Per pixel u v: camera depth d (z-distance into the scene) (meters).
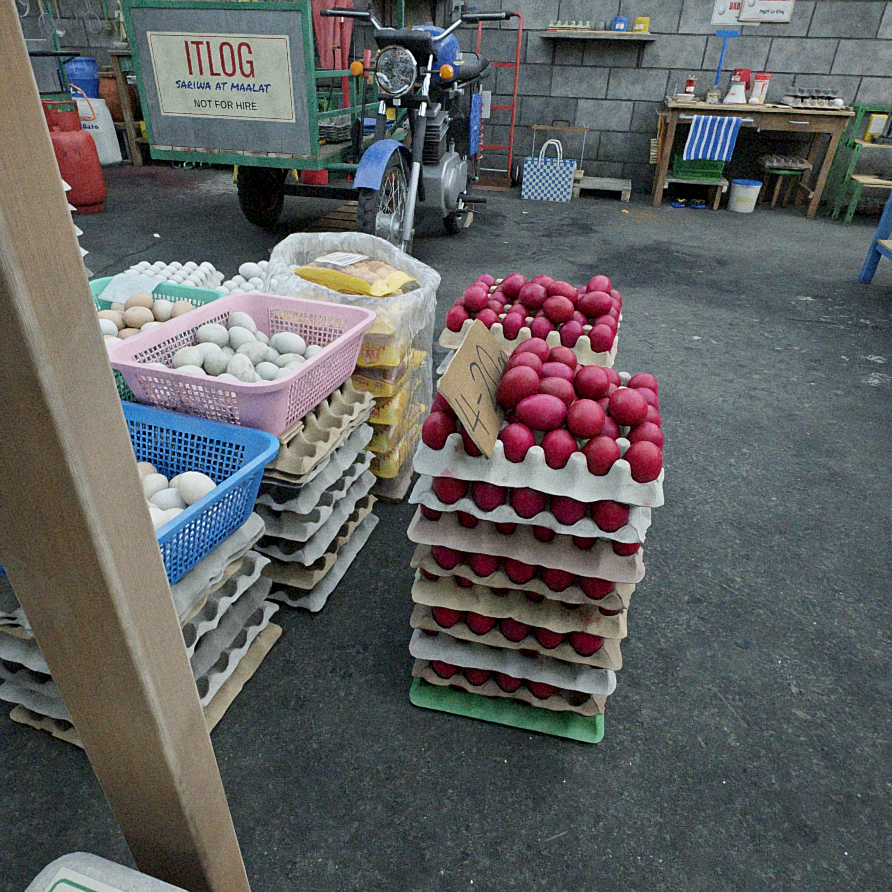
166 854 0.266
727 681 1.054
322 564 1.163
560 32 4.252
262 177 3.425
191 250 3.136
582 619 0.836
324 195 3.400
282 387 0.885
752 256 3.338
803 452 1.678
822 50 4.125
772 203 4.368
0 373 0.147
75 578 0.181
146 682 0.202
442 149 2.827
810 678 1.064
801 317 2.563
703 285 2.888
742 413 1.854
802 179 4.431
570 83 4.558
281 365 1.138
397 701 1.004
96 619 0.189
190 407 0.972
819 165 4.446
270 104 2.611
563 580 0.795
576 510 0.736
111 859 0.799
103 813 0.846
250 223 3.641
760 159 4.390
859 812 0.876
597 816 0.861
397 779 0.897
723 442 1.710
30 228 0.135
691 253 3.355
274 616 1.146
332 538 1.144
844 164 4.130
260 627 1.026
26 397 0.149
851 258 3.360
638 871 0.804
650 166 4.702
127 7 2.552
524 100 4.683
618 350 2.224
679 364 2.137
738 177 4.601
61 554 0.177
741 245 3.529
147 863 0.276
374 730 0.960
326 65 4.774
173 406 0.955
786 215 4.249
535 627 0.868
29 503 0.169
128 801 0.248
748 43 4.199
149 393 0.952
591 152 4.750
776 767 0.928
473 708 0.973
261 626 1.028
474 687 0.941
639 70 4.419
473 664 0.915
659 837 0.840
